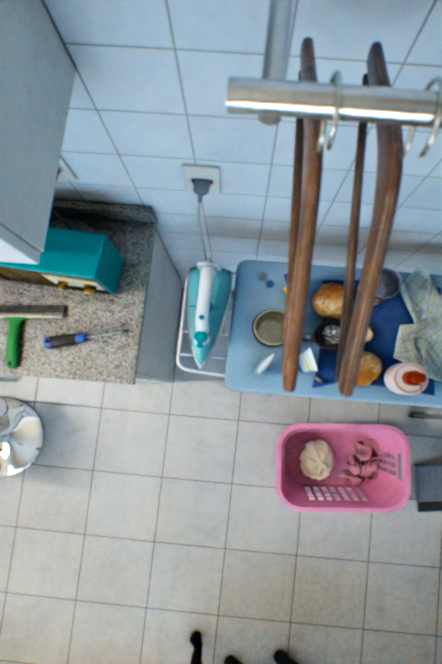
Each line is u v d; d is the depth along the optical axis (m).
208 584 1.920
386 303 1.178
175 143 0.848
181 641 1.891
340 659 1.867
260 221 1.204
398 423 1.994
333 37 0.562
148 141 0.849
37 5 0.532
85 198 1.146
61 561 1.947
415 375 1.012
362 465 1.922
